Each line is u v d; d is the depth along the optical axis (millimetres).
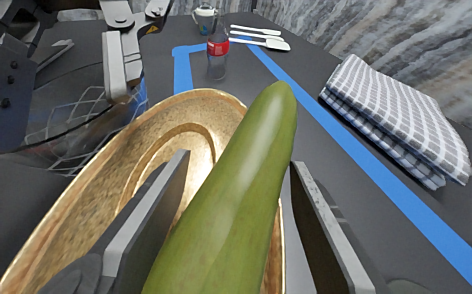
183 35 423
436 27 244
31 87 51
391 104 182
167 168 50
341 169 153
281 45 417
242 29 535
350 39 373
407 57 280
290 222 115
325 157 163
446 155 134
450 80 237
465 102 226
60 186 118
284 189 133
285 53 393
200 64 299
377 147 180
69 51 287
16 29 57
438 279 99
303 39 514
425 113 175
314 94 256
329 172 150
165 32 427
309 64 353
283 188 134
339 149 173
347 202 130
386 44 307
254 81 269
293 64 344
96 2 77
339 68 261
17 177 120
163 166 55
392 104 182
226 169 52
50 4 66
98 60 272
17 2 51
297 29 544
